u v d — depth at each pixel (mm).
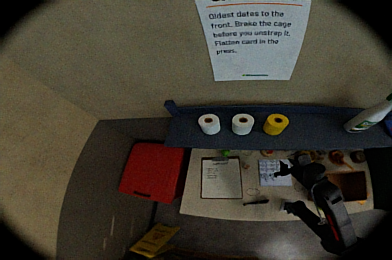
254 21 169
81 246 417
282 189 577
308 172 283
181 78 366
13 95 289
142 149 964
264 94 383
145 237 897
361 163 487
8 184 246
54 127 489
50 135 469
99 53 276
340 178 494
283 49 217
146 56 291
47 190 405
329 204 205
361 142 271
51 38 197
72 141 584
